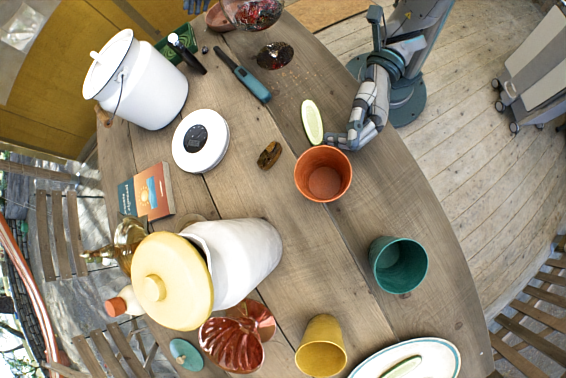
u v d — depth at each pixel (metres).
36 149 1.088
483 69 0.971
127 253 0.217
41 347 1.259
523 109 0.715
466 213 0.908
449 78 1.028
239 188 0.394
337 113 0.376
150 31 1.106
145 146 0.469
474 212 0.895
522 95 0.640
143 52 0.304
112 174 0.490
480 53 0.986
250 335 0.323
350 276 0.328
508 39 0.921
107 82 0.260
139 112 0.364
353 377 0.273
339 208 0.351
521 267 0.735
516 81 0.644
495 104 0.929
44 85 0.788
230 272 0.184
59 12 0.497
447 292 0.282
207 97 0.446
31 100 0.761
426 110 1.039
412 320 0.288
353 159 0.358
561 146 0.716
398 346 0.268
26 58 0.511
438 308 0.280
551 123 0.764
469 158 0.944
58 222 0.576
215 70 0.456
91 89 0.299
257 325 0.342
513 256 0.771
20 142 0.877
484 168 0.911
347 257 0.335
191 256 0.146
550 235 0.685
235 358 0.276
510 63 0.648
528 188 0.800
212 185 0.407
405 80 0.937
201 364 0.344
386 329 0.296
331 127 0.375
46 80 0.776
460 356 0.241
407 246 0.277
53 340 0.551
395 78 0.277
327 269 0.338
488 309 0.757
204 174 0.415
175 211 0.417
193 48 0.468
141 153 0.469
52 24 0.518
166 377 1.108
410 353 0.268
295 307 0.338
